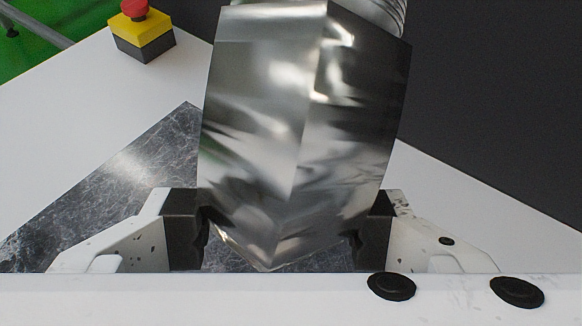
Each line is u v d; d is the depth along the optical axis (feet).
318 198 0.284
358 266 0.371
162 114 1.918
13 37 6.416
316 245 0.339
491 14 1.271
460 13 1.327
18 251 1.466
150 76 2.081
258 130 0.267
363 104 0.271
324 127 0.259
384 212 0.354
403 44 0.288
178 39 2.279
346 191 0.294
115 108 1.934
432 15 1.388
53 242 1.491
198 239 0.368
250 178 0.282
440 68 1.499
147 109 1.936
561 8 1.148
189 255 0.360
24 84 2.020
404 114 1.745
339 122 0.264
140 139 1.806
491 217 1.616
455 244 0.309
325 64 0.250
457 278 0.240
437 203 1.651
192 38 2.288
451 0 1.317
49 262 1.443
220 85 0.277
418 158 1.793
